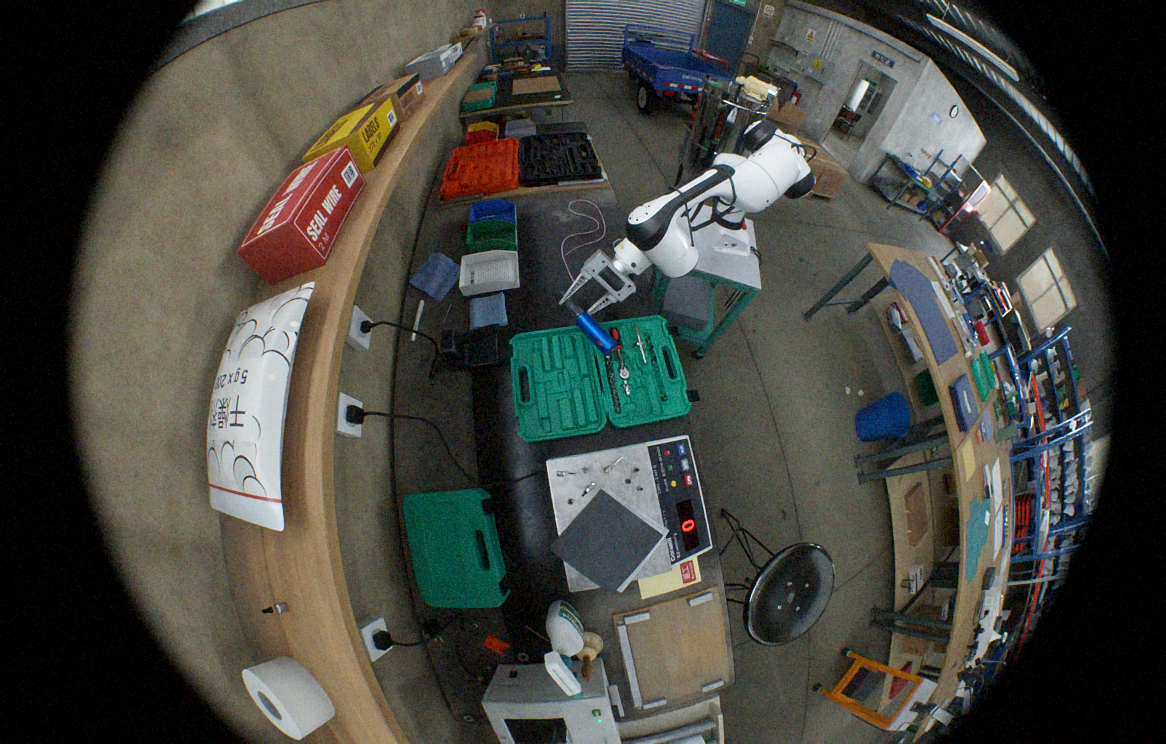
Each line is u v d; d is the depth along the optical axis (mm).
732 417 1552
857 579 1066
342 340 267
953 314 1043
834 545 1199
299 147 324
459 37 1115
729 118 1300
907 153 2413
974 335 965
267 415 171
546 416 709
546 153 1155
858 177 3169
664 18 3118
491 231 958
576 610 528
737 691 811
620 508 547
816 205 2583
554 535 609
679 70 2230
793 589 629
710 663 439
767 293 1939
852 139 4609
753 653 938
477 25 1266
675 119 3180
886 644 718
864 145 2762
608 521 535
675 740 291
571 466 584
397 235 846
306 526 168
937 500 1040
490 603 476
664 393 751
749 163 470
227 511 124
